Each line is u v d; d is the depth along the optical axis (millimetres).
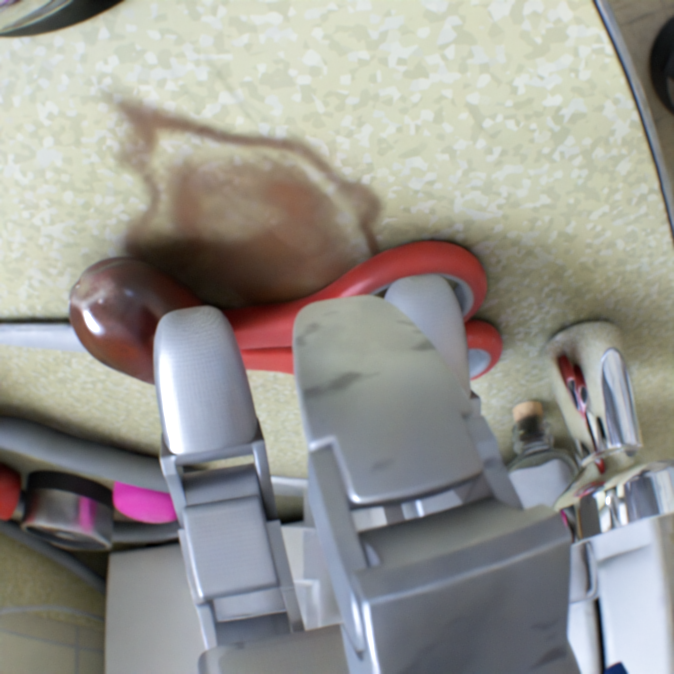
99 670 467
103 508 327
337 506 65
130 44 98
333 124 121
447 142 126
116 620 431
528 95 113
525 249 159
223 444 122
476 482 74
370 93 114
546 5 92
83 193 133
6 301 169
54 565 471
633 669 185
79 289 136
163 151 124
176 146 123
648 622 193
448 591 52
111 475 262
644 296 180
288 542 293
